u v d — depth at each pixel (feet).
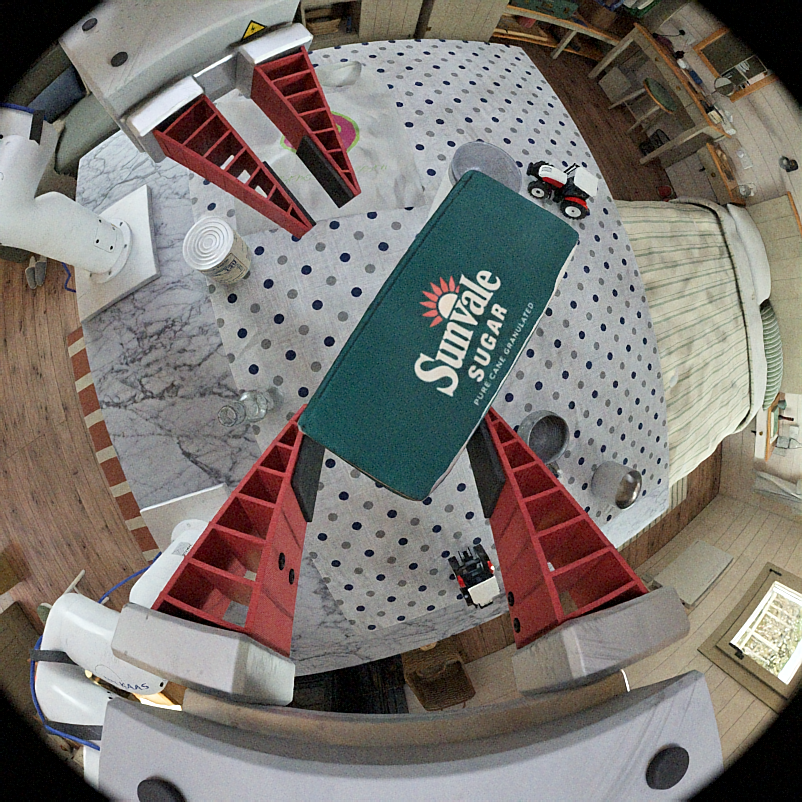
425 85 1.455
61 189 2.413
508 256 0.241
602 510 1.929
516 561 0.206
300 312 1.518
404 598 1.761
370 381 0.243
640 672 3.387
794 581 2.264
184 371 1.454
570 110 4.625
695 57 1.964
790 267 2.815
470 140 1.541
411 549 1.729
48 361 3.622
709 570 4.317
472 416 0.241
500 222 0.243
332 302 1.537
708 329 3.375
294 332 1.524
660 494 2.043
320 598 1.685
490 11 2.982
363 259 1.537
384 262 1.553
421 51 1.409
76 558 3.987
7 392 3.385
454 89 1.483
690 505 6.196
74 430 3.861
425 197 1.546
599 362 1.800
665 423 1.964
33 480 3.681
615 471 1.694
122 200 1.211
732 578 3.813
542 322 1.712
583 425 1.823
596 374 1.804
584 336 1.766
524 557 0.194
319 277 1.514
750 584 3.286
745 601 3.025
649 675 3.200
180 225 1.359
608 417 1.852
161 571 1.025
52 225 0.678
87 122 2.039
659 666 3.245
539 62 4.391
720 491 6.416
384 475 0.244
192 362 1.457
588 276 1.736
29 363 3.502
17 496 3.569
